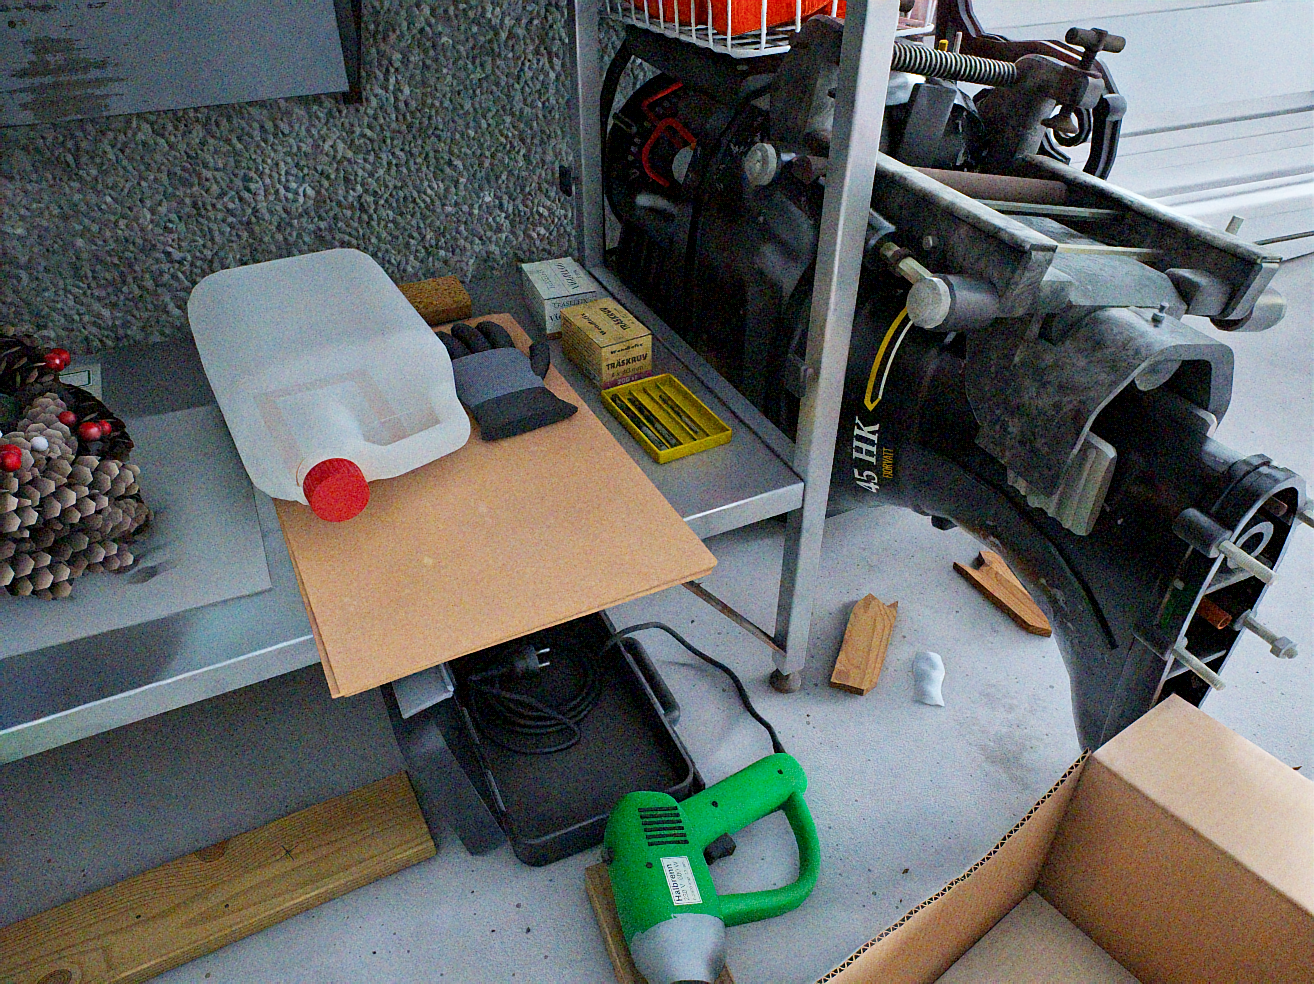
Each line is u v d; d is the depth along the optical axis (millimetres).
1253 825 741
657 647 1139
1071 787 800
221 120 1528
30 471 700
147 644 743
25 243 1498
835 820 960
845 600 1204
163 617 766
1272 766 795
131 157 1499
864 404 1020
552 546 821
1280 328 1763
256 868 892
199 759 1012
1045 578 913
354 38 1205
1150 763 781
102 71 1093
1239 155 1284
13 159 1434
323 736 1035
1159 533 782
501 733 1026
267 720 1052
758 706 1071
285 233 1659
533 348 1050
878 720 1057
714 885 906
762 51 942
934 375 950
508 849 933
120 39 1085
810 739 1036
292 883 881
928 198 783
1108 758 781
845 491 1123
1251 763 795
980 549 1281
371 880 901
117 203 1525
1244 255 842
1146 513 790
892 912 887
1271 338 1734
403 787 960
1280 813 754
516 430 944
